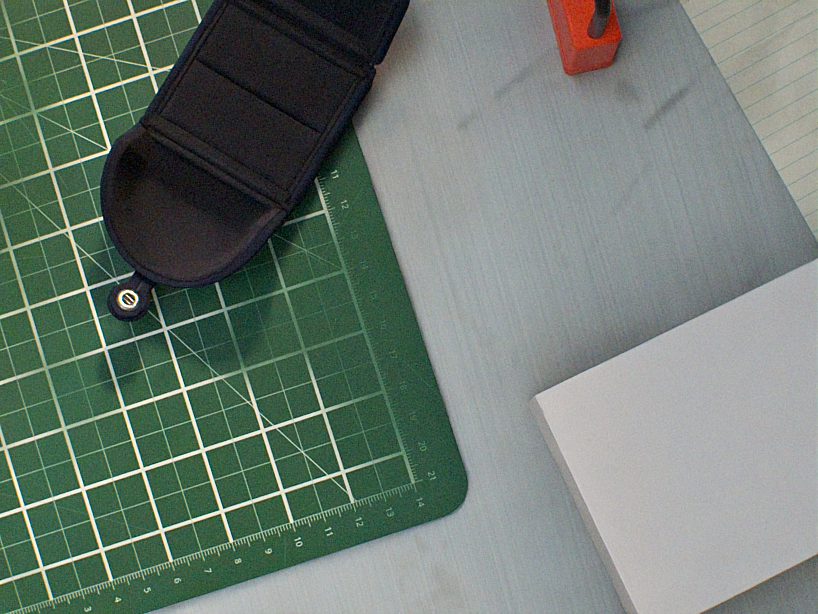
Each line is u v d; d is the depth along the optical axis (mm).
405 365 916
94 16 933
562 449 866
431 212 926
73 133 927
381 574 910
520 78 933
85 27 932
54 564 907
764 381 867
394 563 910
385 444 912
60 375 916
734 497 862
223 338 918
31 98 929
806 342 869
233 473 911
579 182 927
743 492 863
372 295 919
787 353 868
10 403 915
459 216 926
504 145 929
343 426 913
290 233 922
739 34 934
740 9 935
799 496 862
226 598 909
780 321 870
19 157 926
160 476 911
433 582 909
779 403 866
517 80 932
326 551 908
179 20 933
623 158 929
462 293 922
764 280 923
